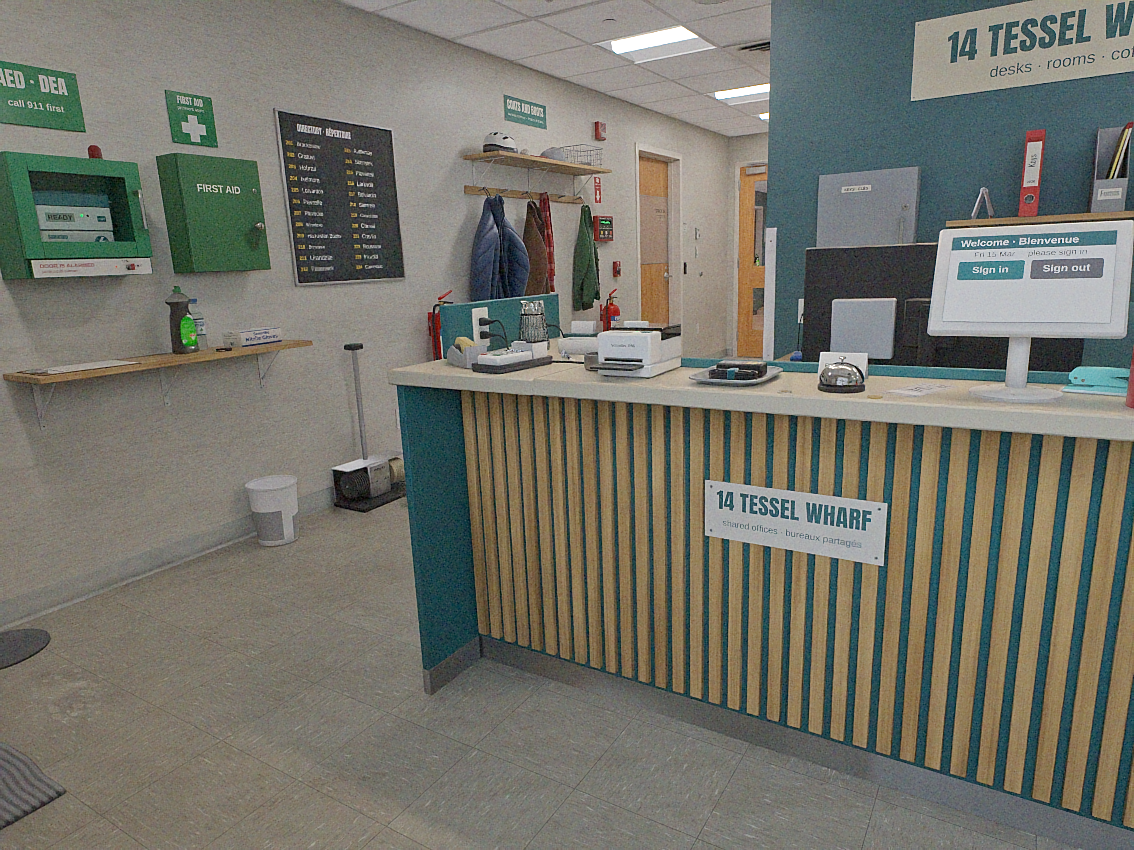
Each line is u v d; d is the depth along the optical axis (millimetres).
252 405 3372
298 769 1805
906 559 1529
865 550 1552
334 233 3674
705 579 1794
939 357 1560
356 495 3731
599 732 1900
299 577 2936
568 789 1700
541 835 1567
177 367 3056
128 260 2655
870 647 1592
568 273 5587
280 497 3231
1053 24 2733
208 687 2179
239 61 3170
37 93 2541
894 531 1512
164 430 3032
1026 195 2674
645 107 6374
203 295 3124
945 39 2921
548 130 5194
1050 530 1362
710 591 1774
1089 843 1464
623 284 6363
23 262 2399
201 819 1652
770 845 1516
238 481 3345
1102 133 2720
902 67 3024
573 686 2108
